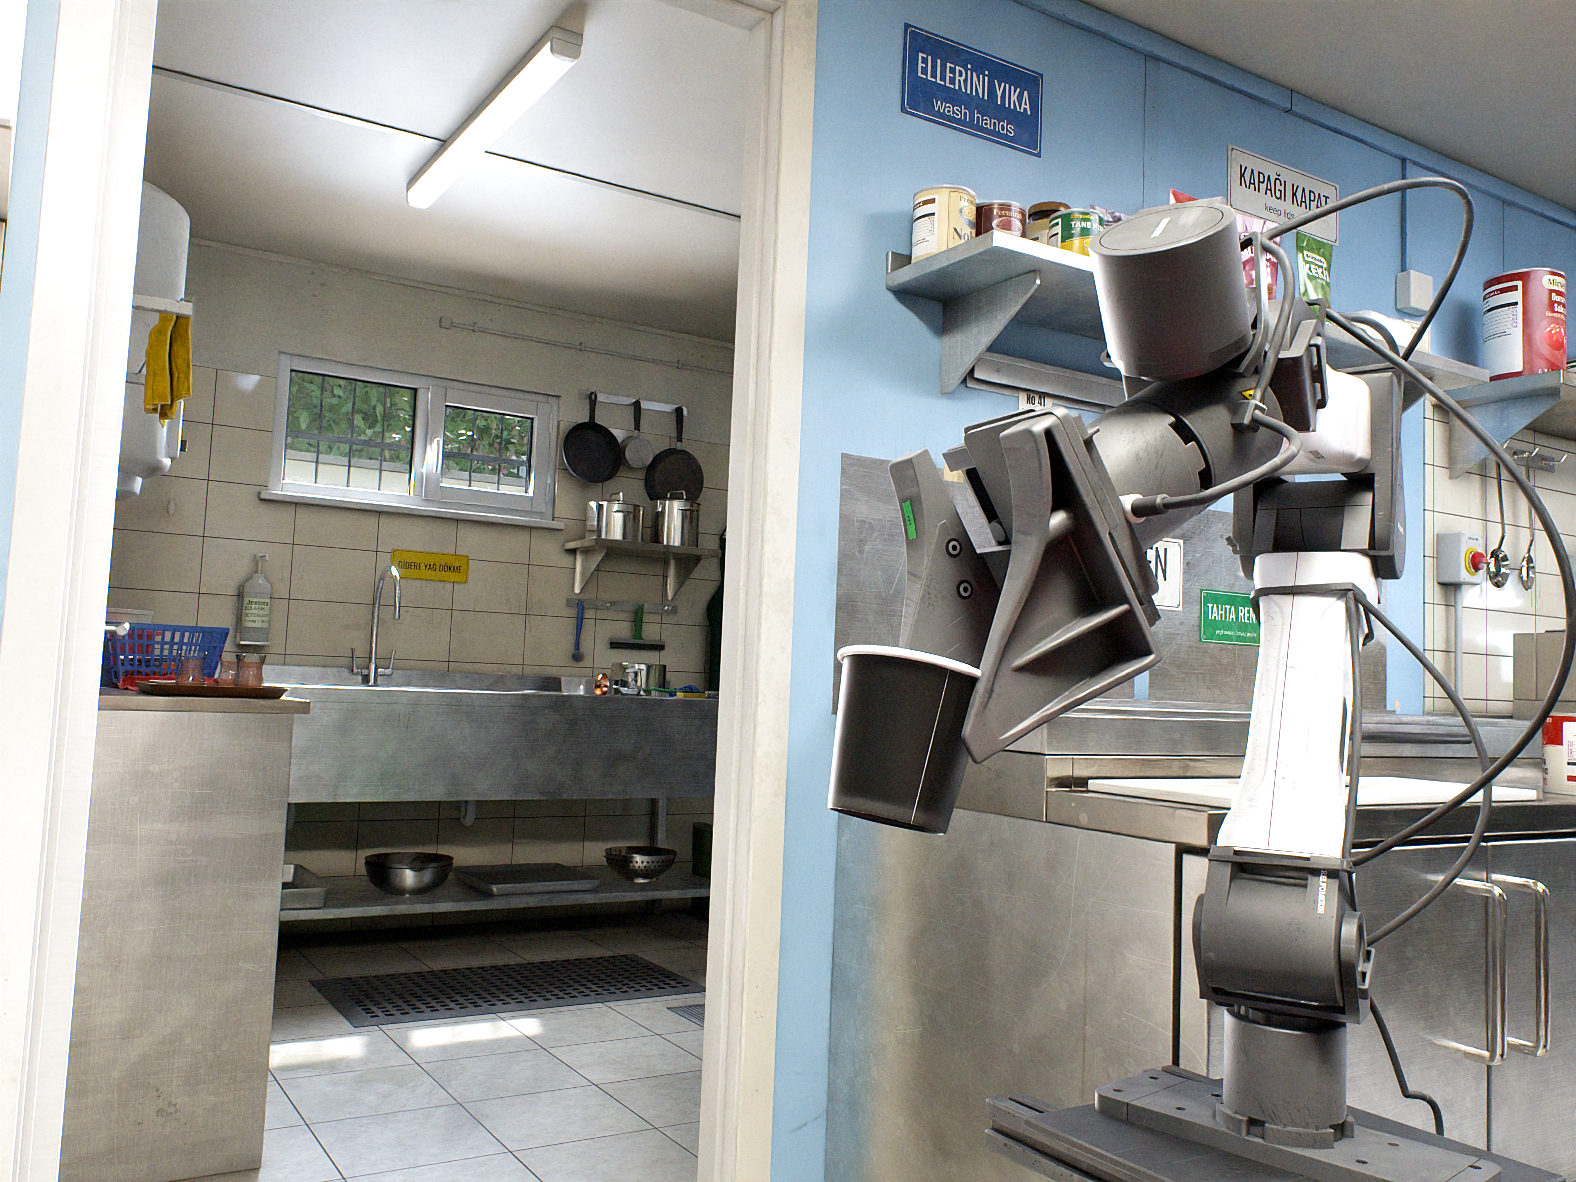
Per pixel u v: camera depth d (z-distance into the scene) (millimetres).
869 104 2050
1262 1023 691
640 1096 3021
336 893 4386
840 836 1928
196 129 3635
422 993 3849
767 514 1904
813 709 1939
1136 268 502
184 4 2941
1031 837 1583
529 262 4696
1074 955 1507
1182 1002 1374
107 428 1552
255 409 4665
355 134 3624
